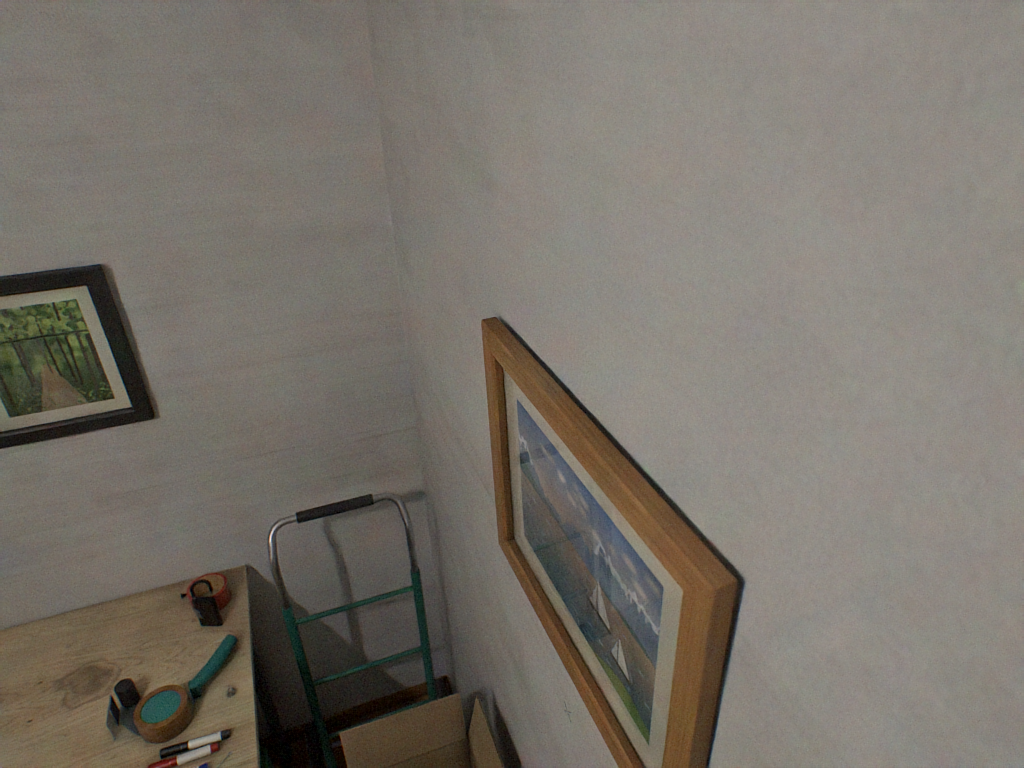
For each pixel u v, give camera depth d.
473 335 1.077
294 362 1.608
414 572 1.738
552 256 0.714
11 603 1.621
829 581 0.414
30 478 1.502
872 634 0.389
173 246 1.393
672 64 0.454
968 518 0.315
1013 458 0.289
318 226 1.484
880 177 0.321
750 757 0.545
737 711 0.549
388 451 1.823
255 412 1.629
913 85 0.296
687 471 0.546
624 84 0.514
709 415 0.500
